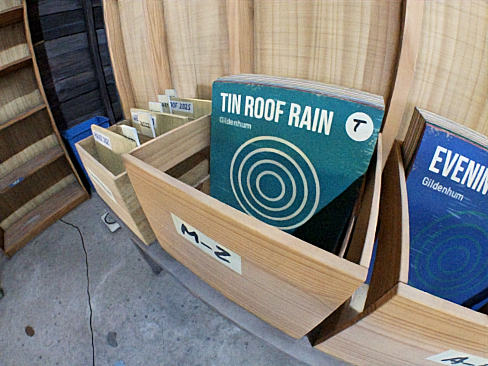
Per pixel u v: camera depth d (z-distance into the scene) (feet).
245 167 1.316
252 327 0.971
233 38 1.655
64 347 1.578
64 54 3.207
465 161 0.549
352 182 0.939
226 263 0.794
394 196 0.715
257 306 0.897
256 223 0.559
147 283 2.611
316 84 1.047
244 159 1.297
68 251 2.923
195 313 2.292
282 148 1.110
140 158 1.012
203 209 0.658
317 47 1.521
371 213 0.564
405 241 0.461
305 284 0.543
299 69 1.745
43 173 3.576
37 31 2.356
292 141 1.058
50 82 3.217
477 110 0.879
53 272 2.510
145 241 1.399
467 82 0.847
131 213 1.218
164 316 2.228
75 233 3.294
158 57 2.490
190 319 2.221
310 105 0.924
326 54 1.512
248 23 1.639
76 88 3.873
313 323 0.664
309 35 1.494
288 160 1.116
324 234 1.146
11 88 2.280
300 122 0.991
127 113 3.824
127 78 3.489
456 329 0.259
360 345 0.562
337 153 0.935
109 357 1.653
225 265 0.818
